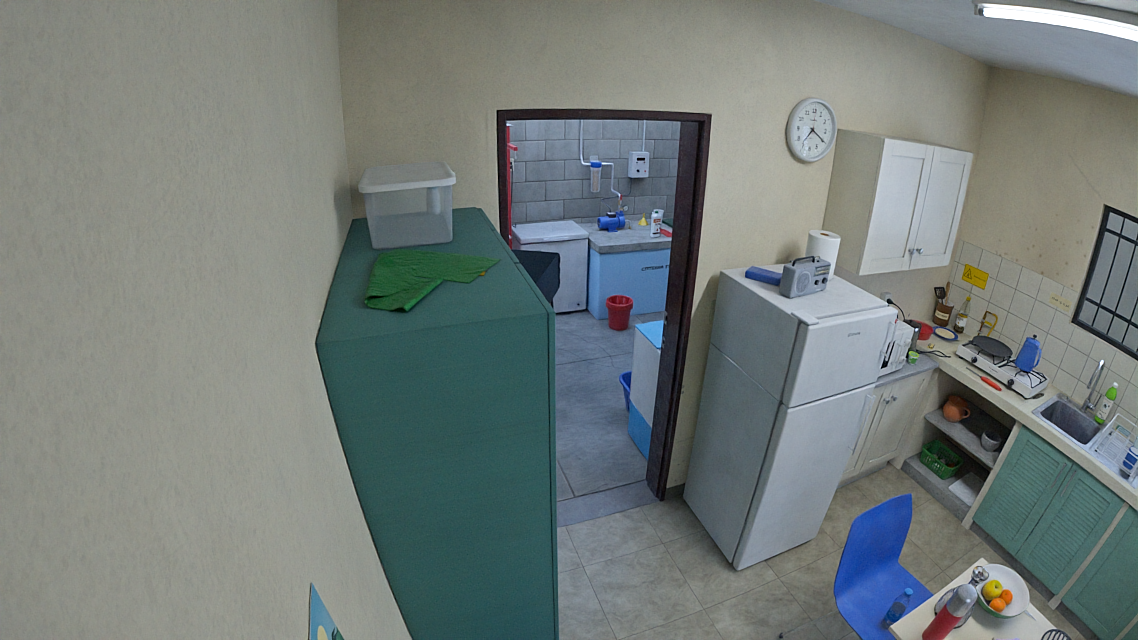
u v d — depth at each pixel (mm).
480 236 1408
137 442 236
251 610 341
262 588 381
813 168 2239
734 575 2383
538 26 1587
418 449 996
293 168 773
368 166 1601
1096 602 1548
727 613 2176
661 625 2131
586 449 3301
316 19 977
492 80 1621
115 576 177
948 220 2340
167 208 310
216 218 416
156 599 209
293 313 703
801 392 1882
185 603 241
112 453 206
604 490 2968
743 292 2094
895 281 2820
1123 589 1399
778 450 1996
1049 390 2283
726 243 2248
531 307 982
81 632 131
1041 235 2320
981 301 2815
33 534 122
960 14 1454
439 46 1511
